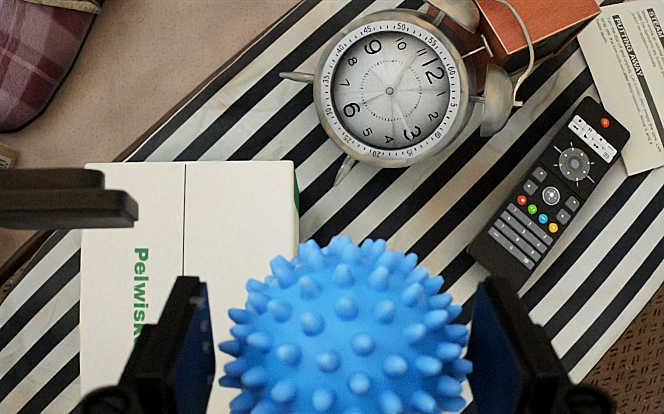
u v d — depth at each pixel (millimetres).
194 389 121
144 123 491
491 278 134
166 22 504
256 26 504
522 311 121
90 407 98
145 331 126
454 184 428
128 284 311
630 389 1157
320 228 423
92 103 493
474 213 424
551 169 412
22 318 411
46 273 415
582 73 442
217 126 432
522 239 403
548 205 407
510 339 113
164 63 499
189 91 495
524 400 105
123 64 498
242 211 317
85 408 97
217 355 306
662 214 426
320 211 425
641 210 426
